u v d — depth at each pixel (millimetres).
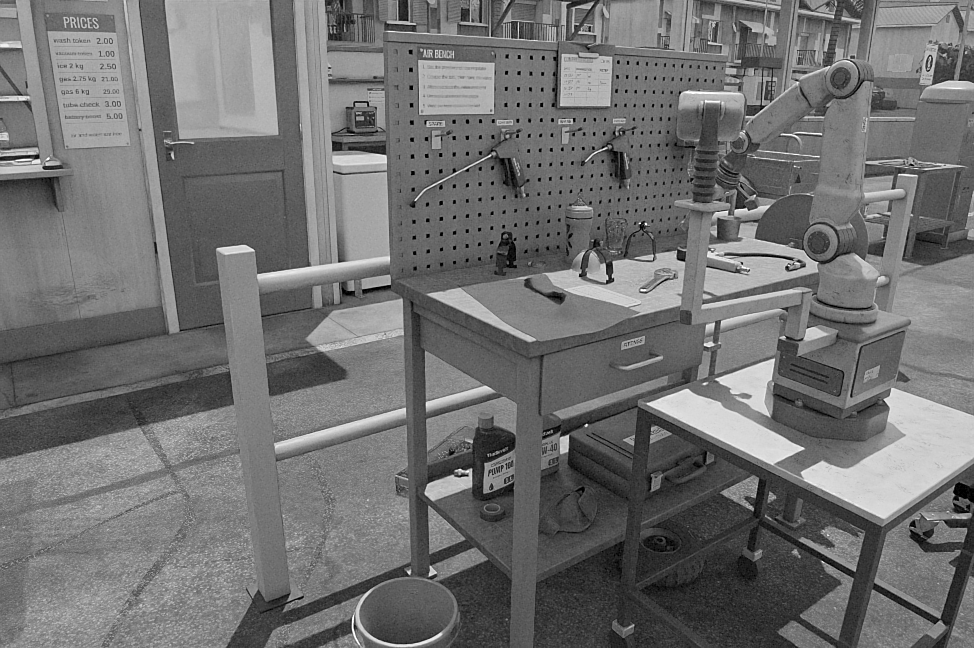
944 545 2090
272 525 1768
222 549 2040
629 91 1942
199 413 2893
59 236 3388
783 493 2374
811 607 1837
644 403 1454
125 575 1918
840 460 1229
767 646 1705
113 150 3425
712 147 965
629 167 1987
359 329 3932
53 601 1807
